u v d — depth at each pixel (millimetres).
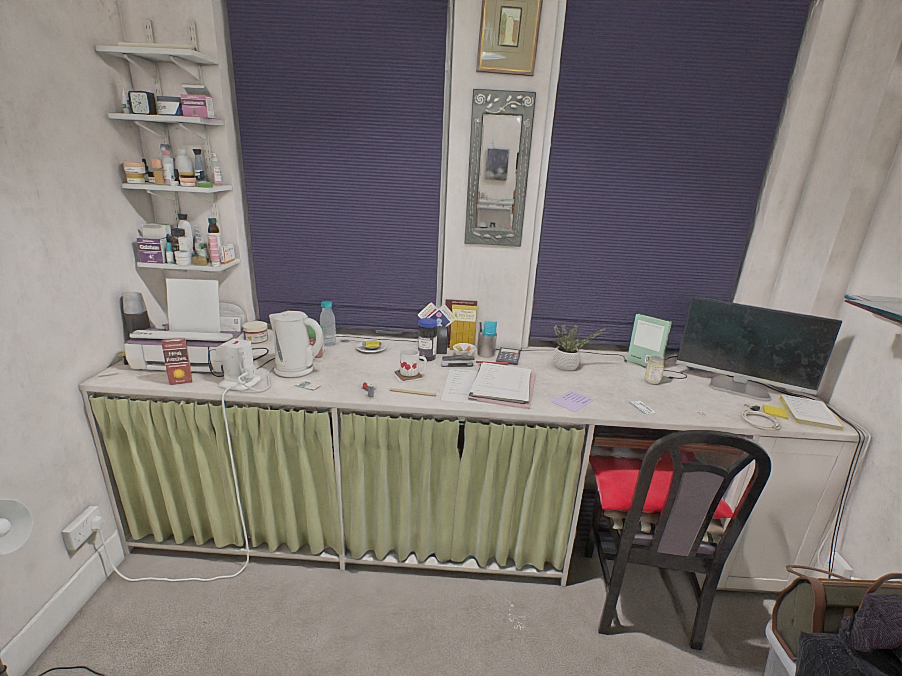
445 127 2196
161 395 1786
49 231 1624
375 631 1817
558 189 2080
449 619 1880
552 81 1922
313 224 2181
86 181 1767
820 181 1908
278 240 2215
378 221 2165
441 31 1882
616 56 1886
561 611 1938
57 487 1722
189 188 1912
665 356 2340
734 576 1996
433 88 1959
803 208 1998
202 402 1842
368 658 1718
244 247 2247
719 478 1494
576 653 1774
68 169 1684
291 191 2134
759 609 1990
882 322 1709
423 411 1762
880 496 1672
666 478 1801
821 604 1431
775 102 1923
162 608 1860
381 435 1799
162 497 2014
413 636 1806
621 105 1952
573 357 2085
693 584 1877
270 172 2104
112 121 1874
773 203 2027
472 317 2240
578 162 2034
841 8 1767
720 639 1854
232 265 2137
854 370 1820
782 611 1577
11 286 1500
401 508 1919
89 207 1788
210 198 2077
